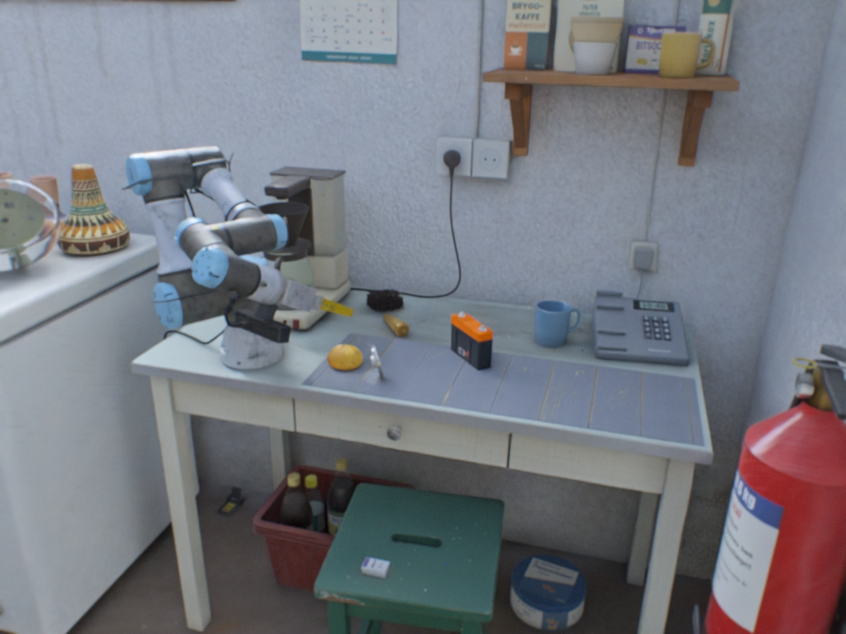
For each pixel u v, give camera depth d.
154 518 1.962
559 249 1.708
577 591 1.778
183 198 1.321
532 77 1.393
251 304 1.398
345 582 1.272
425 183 1.740
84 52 1.864
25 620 1.636
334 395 1.341
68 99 1.929
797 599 0.891
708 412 1.755
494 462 1.339
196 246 1.172
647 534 1.839
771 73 1.453
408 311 1.724
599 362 1.479
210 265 1.118
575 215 1.668
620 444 1.214
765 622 0.919
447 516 1.445
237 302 1.375
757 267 1.599
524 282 1.763
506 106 1.621
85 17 1.827
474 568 1.309
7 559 1.570
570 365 1.462
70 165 2.006
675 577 1.934
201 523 2.112
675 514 1.264
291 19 1.683
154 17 1.775
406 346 1.535
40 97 1.951
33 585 1.581
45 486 1.553
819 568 0.871
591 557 2.002
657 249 1.625
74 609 1.690
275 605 1.821
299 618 1.782
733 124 1.507
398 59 1.649
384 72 1.669
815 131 1.405
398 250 1.825
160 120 1.876
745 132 1.506
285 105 1.765
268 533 1.779
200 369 1.423
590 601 1.849
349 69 1.689
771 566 0.891
